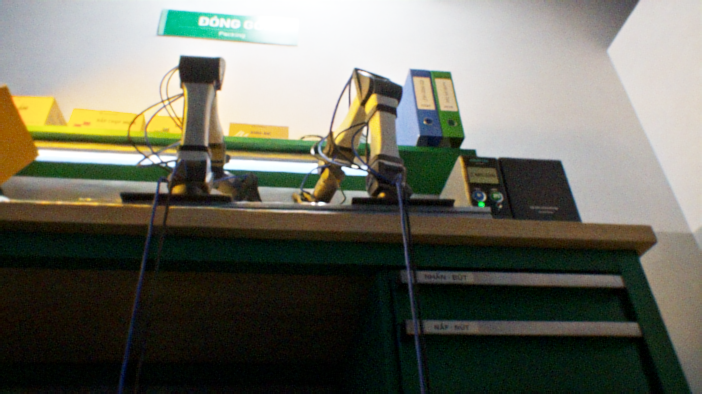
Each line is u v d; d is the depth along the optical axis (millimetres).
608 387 926
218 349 1462
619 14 2977
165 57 2340
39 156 1722
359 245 1023
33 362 1484
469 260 1035
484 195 1318
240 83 2310
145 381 1498
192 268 987
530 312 988
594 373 937
